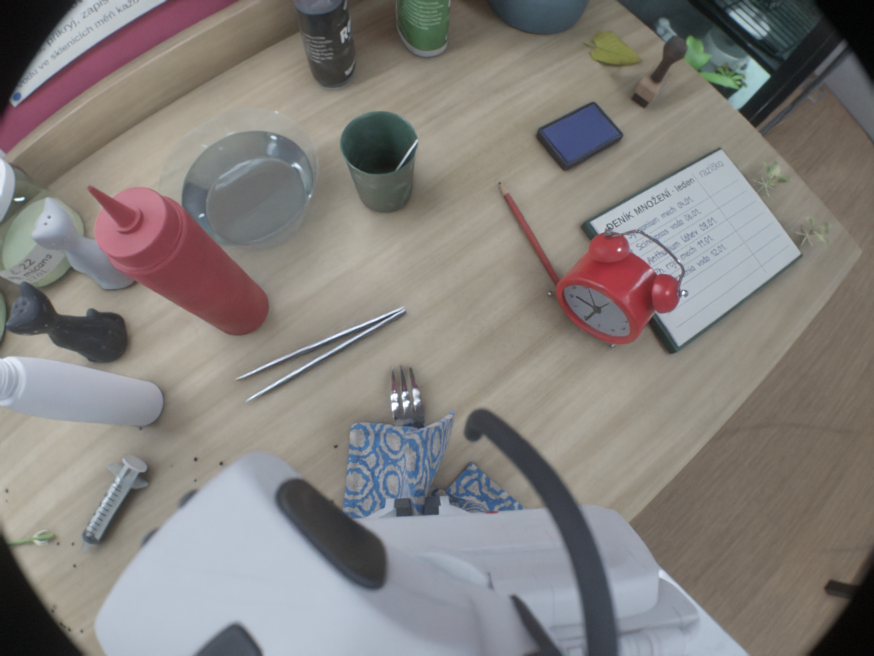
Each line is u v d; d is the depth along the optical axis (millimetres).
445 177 434
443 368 385
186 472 348
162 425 356
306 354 380
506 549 174
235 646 76
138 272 229
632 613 142
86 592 313
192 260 251
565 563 158
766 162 472
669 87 489
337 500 351
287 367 376
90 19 313
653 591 146
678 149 465
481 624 92
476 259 414
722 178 443
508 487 363
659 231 419
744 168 466
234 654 76
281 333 383
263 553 81
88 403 266
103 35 337
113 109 395
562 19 473
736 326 415
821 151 1633
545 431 377
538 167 445
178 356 372
